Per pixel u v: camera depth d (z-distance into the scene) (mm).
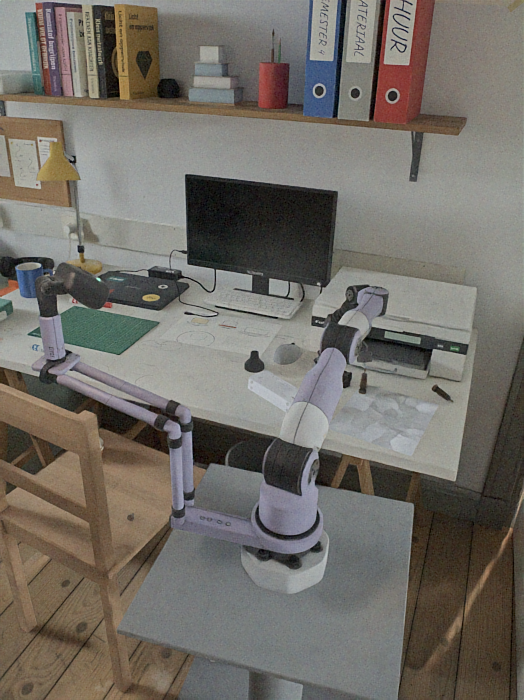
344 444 1254
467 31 1480
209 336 1673
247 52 1696
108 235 2127
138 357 1552
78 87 1713
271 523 937
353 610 937
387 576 1000
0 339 1611
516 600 1760
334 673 840
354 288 1197
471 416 1941
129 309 1820
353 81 1359
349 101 1381
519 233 1645
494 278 1724
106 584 1303
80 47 1677
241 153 1835
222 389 1426
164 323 1740
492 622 1723
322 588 974
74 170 1751
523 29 1434
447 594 1811
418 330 1468
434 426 1317
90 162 2041
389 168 1696
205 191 1767
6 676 1521
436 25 1498
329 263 1726
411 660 1608
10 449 2088
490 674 1574
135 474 1580
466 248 1716
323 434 930
